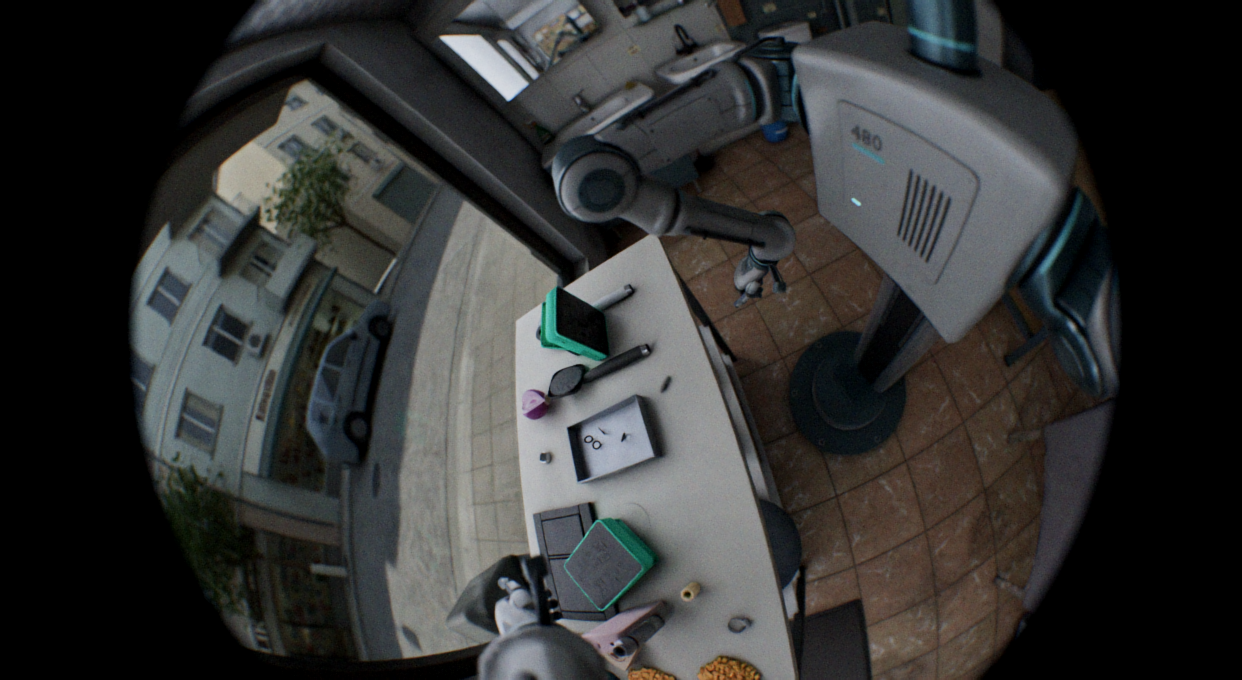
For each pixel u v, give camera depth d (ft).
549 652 0.337
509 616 0.610
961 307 0.493
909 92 0.293
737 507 1.234
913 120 0.338
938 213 0.434
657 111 0.838
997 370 1.917
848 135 0.590
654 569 1.284
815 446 3.342
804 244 4.542
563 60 4.315
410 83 2.596
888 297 1.693
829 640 1.852
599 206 0.996
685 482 1.430
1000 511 1.169
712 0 3.357
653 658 0.994
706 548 1.212
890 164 0.509
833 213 0.975
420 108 2.702
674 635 1.032
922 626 1.125
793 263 4.545
